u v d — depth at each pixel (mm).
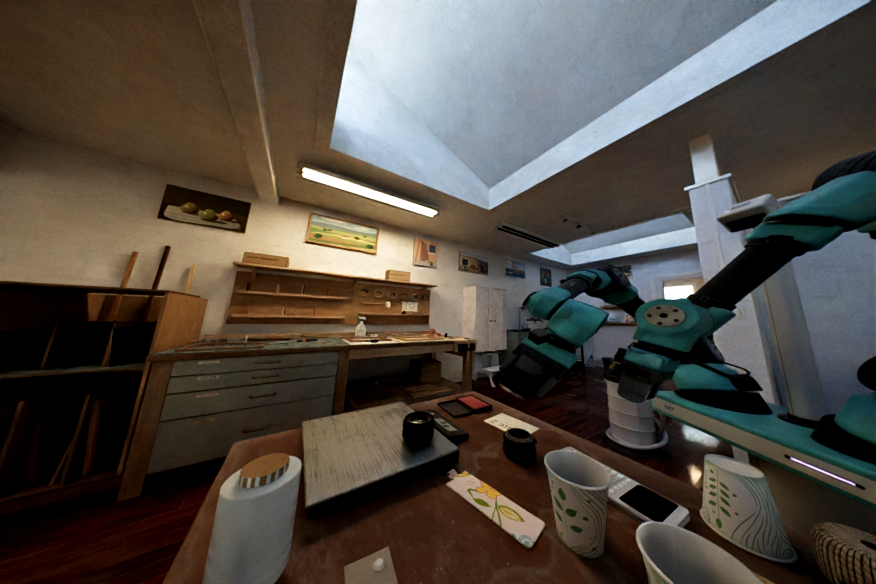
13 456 971
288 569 249
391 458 405
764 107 1166
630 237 3758
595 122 1507
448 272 3166
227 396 1220
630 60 1252
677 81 1175
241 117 1181
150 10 841
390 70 1703
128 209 1625
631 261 4013
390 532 294
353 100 1646
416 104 1865
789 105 1152
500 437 536
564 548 278
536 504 344
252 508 219
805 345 541
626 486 371
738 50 1009
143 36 921
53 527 877
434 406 715
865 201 297
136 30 902
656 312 376
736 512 293
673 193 1959
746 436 511
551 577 247
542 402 2318
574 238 3074
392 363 2558
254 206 2035
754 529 281
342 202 2238
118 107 1246
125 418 1340
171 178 1765
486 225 2716
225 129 1379
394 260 2732
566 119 1604
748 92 1092
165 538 844
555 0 1156
